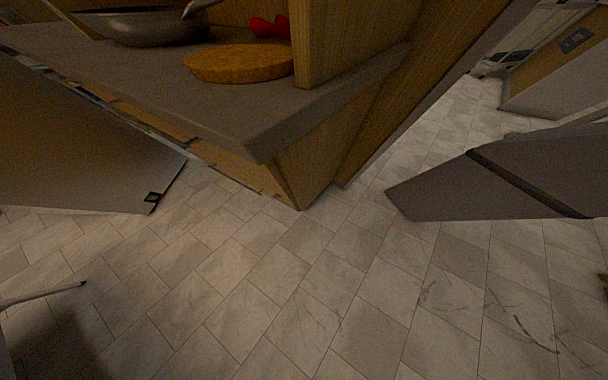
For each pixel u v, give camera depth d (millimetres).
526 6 171
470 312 650
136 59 205
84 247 836
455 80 257
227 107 118
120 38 228
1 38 315
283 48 174
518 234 850
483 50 214
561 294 684
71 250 827
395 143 1355
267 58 150
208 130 102
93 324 641
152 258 797
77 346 602
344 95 166
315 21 92
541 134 402
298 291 702
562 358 567
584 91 1297
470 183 514
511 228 871
